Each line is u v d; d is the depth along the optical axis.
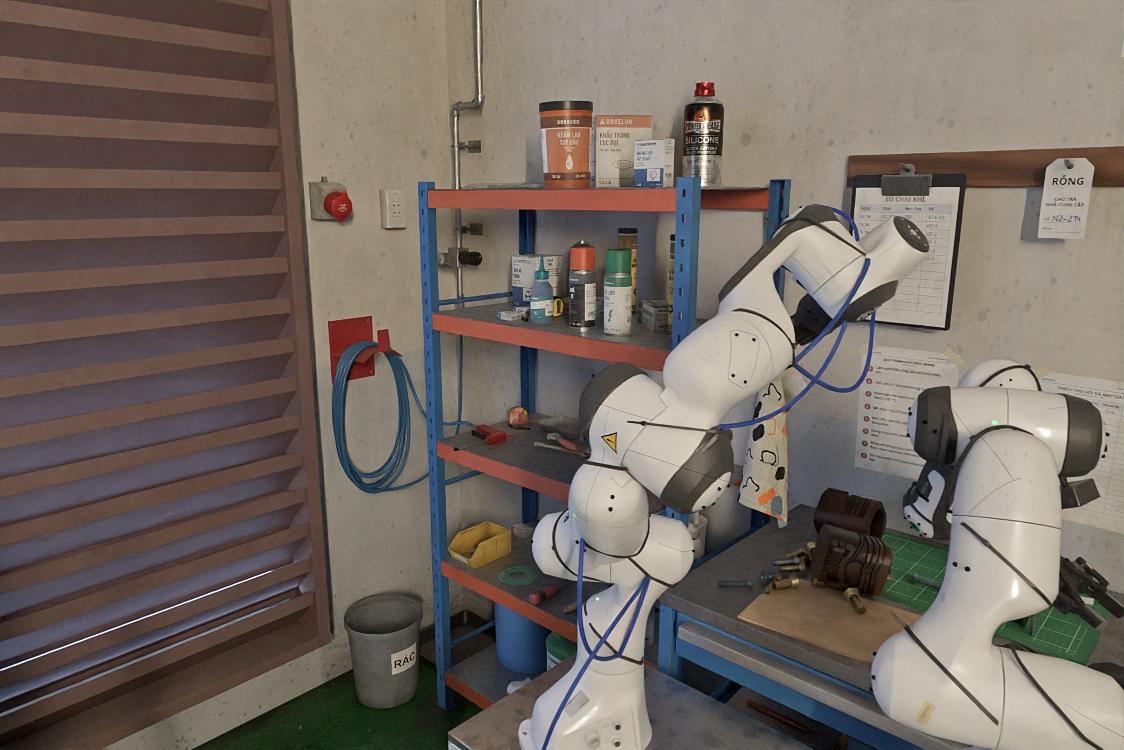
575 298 1.908
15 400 1.744
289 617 2.365
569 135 1.854
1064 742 0.806
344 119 2.378
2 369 1.760
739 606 1.469
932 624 0.886
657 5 2.038
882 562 1.458
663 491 0.936
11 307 1.730
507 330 2.012
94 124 1.763
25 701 1.936
